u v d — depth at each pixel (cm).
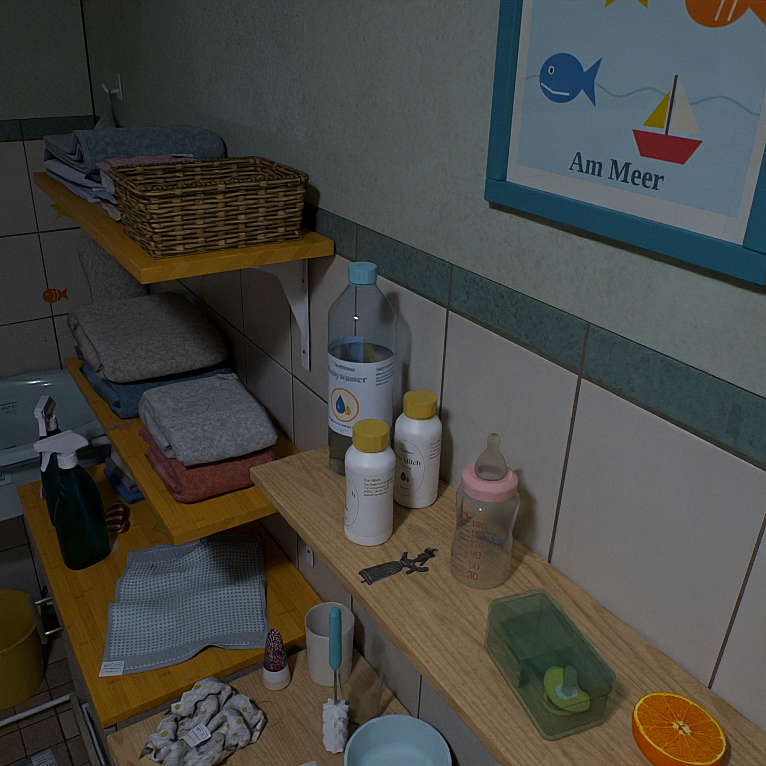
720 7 48.8
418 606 71.7
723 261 52.3
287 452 126.9
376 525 78.5
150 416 121.0
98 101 193.4
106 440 182.9
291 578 140.6
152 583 135.9
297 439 129.4
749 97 48.7
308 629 114.8
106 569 141.0
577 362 68.7
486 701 61.7
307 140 102.5
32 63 186.1
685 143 53.6
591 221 61.7
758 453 54.8
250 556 144.1
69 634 125.6
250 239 96.9
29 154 194.1
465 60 72.1
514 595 73.5
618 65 56.8
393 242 90.2
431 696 108.6
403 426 82.6
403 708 115.5
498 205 72.9
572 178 63.4
